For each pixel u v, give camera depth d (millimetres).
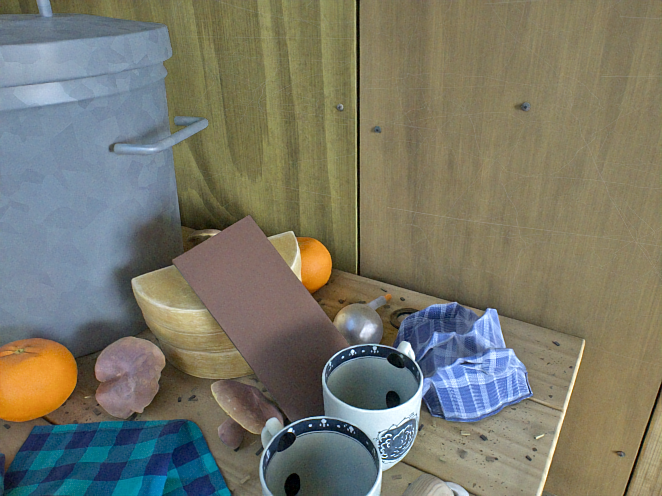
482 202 466
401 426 304
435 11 422
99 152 389
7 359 364
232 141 599
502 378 384
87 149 381
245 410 328
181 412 385
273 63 526
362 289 533
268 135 567
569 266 447
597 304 447
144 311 400
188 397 399
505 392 383
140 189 431
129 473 327
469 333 401
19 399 356
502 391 382
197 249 374
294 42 503
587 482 526
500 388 382
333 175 542
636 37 358
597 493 524
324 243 586
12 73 327
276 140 564
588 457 513
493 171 449
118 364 379
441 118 455
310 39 492
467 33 416
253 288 378
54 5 671
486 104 430
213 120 602
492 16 401
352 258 573
